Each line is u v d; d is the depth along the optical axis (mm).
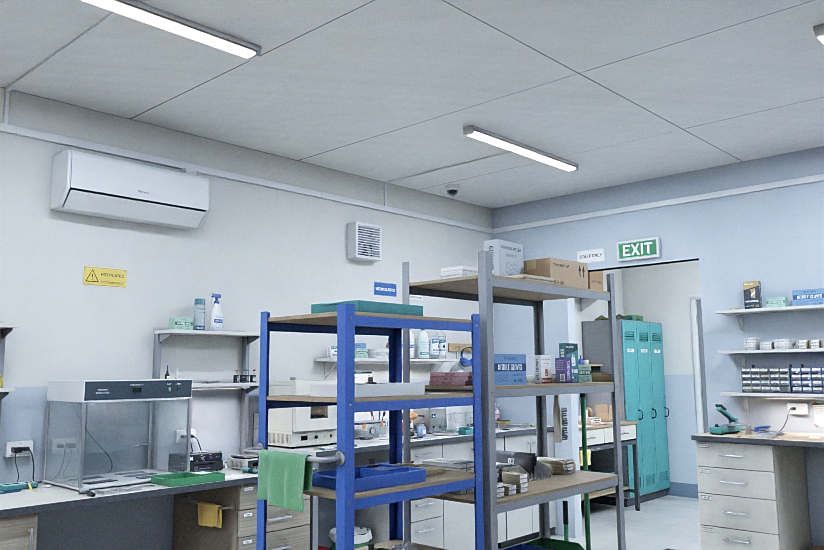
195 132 4543
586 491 2908
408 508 2710
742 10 3047
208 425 4474
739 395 4953
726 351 5035
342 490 2023
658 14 3076
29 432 3742
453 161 5219
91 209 3955
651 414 7678
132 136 4293
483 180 5749
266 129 4497
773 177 5121
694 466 7704
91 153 4108
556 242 6259
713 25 3179
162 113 4205
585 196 6109
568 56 3482
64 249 3953
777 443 4349
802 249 4955
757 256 5147
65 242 3960
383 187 5763
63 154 3857
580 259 6085
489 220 6720
